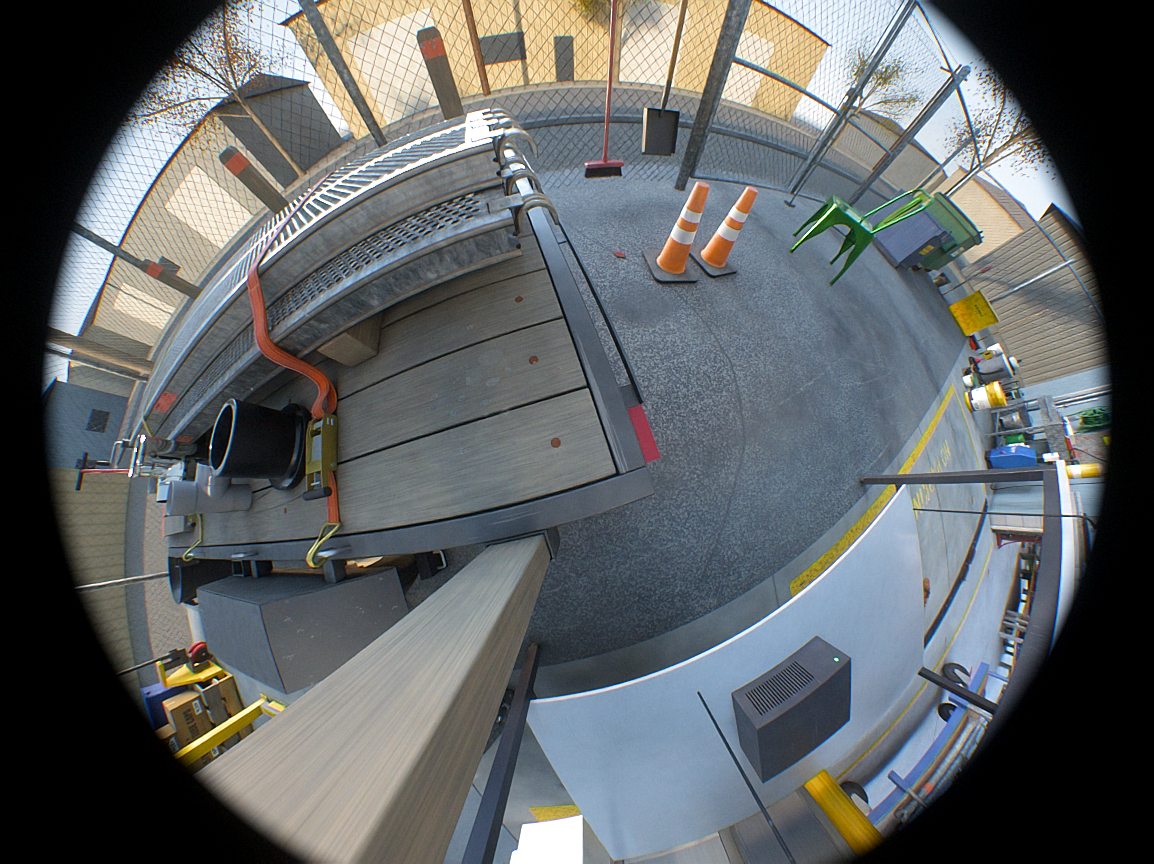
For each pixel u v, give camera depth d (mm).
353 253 242
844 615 350
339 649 182
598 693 355
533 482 296
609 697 350
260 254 174
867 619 323
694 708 318
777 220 1279
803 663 291
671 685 353
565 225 1141
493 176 246
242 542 229
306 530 259
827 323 952
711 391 832
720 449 766
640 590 632
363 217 214
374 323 359
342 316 253
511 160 308
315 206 203
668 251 905
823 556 603
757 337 908
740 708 270
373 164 230
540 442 312
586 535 695
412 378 346
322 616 192
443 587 152
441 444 312
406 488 292
